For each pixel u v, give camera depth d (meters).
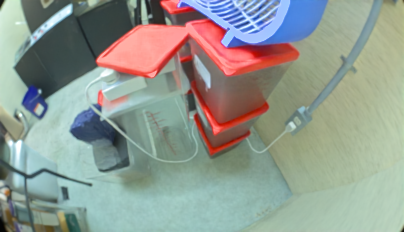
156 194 0.695
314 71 0.378
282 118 0.629
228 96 0.309
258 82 0.318
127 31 1.161
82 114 0.420
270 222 0.492
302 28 0.152
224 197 0.699
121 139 0.588
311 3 0.110
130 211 0.621
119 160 0.534
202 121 0.620
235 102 0.345
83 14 0.744
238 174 0.770
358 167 0.254
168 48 0.313
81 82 1.185
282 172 0.739
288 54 0.254
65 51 0.881
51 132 0.837
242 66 0.221
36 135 0.787
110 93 0.318
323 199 0.360
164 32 0.364
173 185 0.730
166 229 0.585
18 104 0.637
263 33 0.178
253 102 0.402
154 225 0.592
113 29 1.060
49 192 0.462
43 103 0.901
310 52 0.362
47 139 0.791
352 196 0.213
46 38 0.610
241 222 0.615
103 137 0.494
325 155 0.414
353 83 0.245
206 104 0.466
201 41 0.264
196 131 0.916
